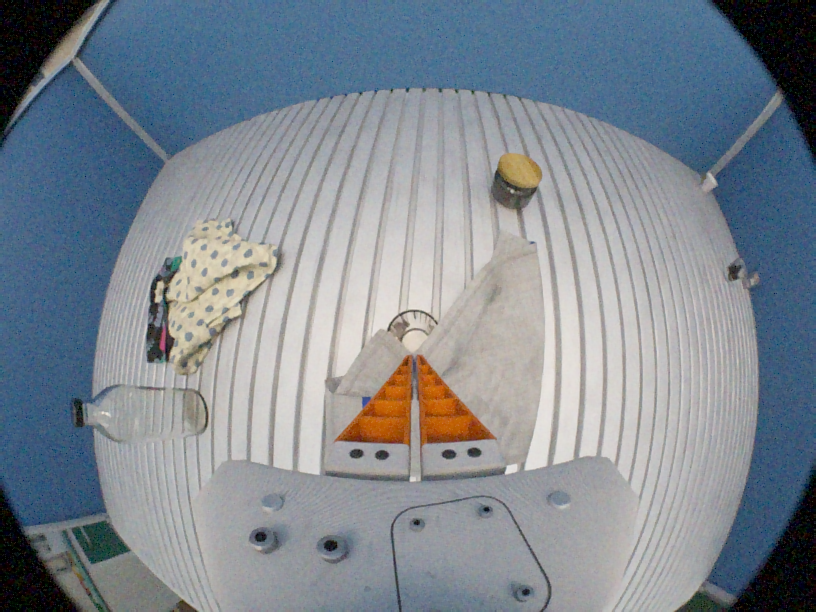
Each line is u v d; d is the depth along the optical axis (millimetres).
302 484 50
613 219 282
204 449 250
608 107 307
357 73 367
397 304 277
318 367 267
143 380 288
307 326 286
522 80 333
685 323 227
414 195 329
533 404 224
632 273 259
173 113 340
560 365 245
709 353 205
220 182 383
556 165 315
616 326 244
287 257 309
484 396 242
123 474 237
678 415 199
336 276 294
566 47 216
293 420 254
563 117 354
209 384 274
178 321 263
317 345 274
